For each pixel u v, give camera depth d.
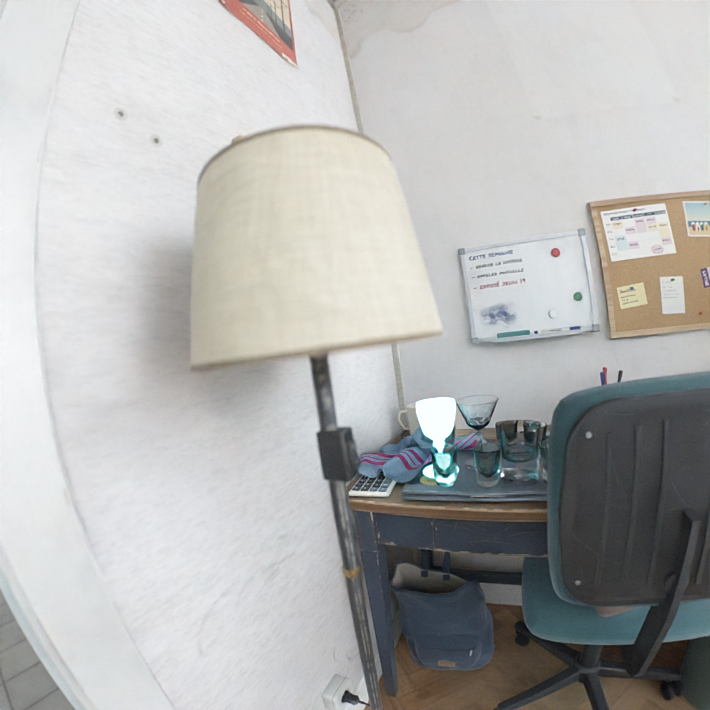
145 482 0.321
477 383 0.969
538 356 0.874
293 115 0.662
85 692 0.179
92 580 0.229
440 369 1.020
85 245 0.277
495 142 0.840
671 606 0.254
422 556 0.809
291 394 0.585
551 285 0.825
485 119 0.839
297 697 0.462
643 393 0.326
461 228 0.933
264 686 0.402
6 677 0.545
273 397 0.541
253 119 0.533
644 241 0.674
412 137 0.957
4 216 0.190
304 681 0.490
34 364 0.219
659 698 0.400
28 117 0.192
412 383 1.069
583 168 0.733
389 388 1.028
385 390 0.996
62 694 0.565
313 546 0.589
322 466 0.355
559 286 0.814
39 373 0.223
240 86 0.499
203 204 0.263
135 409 0.323
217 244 0.243
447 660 0.677
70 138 0.247
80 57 0.234
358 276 0.233
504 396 0.934
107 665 0.209
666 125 0.577
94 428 0.278
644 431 0.314
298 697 0.464
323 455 0.352
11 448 0.192
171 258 0.380
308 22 0.771
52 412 0.241
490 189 0.874
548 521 0.391
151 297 0.353
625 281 0.718
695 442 0.278
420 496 0.567
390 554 0.929
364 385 0.864
